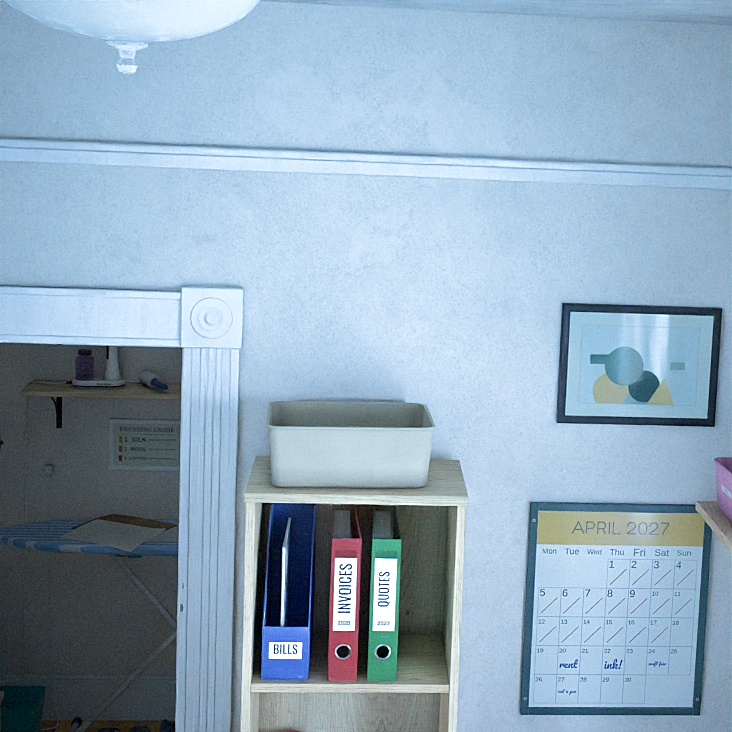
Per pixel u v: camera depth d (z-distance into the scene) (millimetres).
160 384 5248
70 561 5499
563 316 2988
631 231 2996
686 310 3011
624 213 2990
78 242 2893
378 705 3042
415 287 2968
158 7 1250
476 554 3053
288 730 3012
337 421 2924
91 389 5263
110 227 2895
